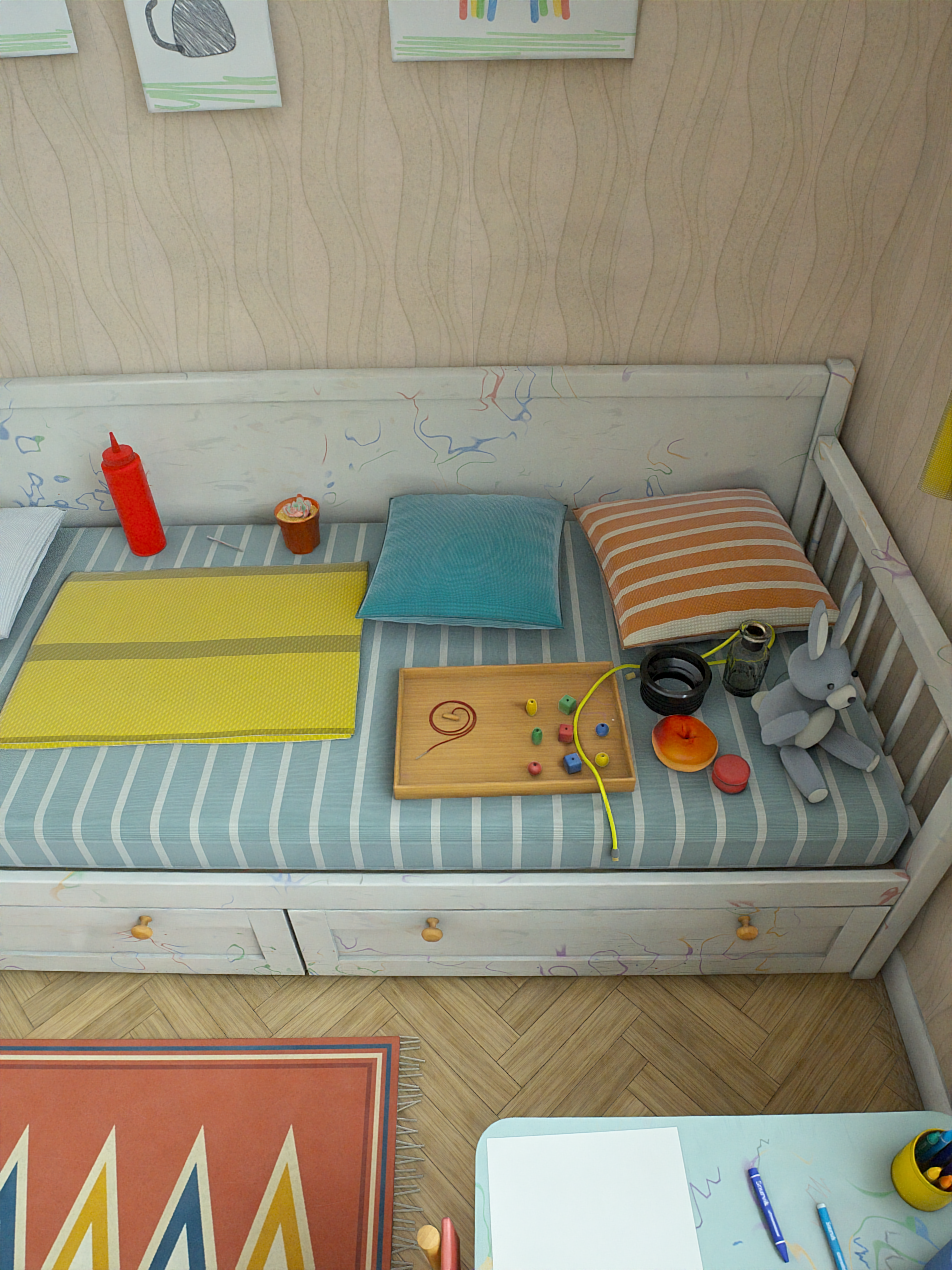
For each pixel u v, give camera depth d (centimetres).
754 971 150.6
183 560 173.6
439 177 141.9
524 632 156.5
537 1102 138.8
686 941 144.6
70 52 125.5
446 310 157.7
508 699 144.0
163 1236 124.9
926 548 139.5
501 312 157.8
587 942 145.0
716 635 148.9
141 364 165.2
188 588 165.8
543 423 168.0
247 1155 133.1
